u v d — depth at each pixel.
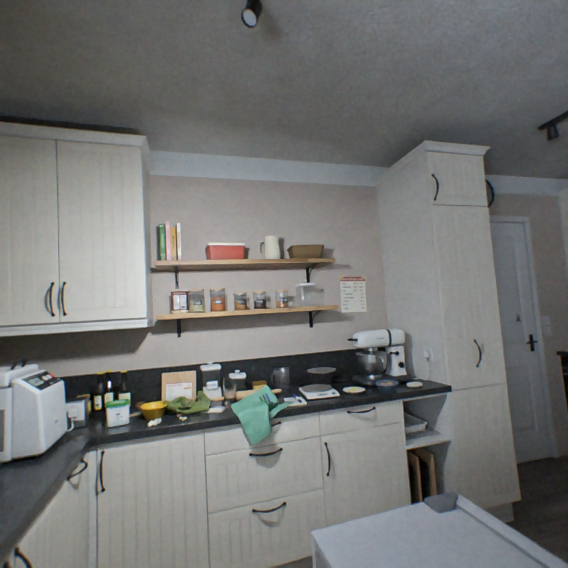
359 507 1.812
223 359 2.266
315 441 1.776
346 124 2.085
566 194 3.183
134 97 1.719
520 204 3.123
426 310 2.200
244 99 1.786
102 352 2.070
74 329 1.732
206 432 1.630
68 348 2.022
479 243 2.190
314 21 1.339
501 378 2.147
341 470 1.802
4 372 1.286
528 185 3.171
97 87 1.635
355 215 2.636
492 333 2.158
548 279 3.139
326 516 1.759
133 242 1.822
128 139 1.847
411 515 0.872
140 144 1.871
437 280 2.095
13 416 1.262
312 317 2.466
